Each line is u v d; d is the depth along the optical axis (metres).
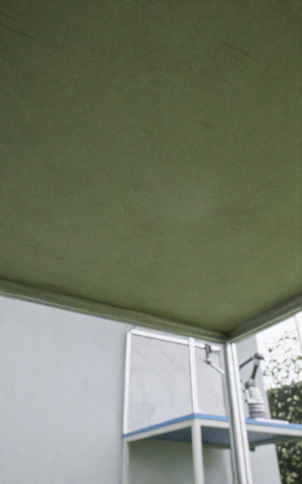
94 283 1.268
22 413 3.144
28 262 1.161
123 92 0.672
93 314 1.384
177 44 0.600
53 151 0.788
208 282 1.252
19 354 3.367
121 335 3.968
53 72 0.642
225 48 0.604
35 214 0.964
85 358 3.650
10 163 0.818
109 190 0.885
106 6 0.555
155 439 3.484
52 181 0.863
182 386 3.959
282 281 1.240
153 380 3.837
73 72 0.641
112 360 3.777
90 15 0.566
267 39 0.592
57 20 0.572
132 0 0.548
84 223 0.993
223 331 1.613
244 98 0.679
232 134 0.746
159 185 0.869
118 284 1.272
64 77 0.649
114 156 0.797
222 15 0.563
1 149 0.785
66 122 0.727
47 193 0.897
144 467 3.410
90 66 0.632
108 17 0.568
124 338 3.968
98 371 3.649
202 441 3.559
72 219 0.979
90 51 0.611
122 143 0.768
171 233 1.025
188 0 0.547
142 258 1.133
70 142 0.767
